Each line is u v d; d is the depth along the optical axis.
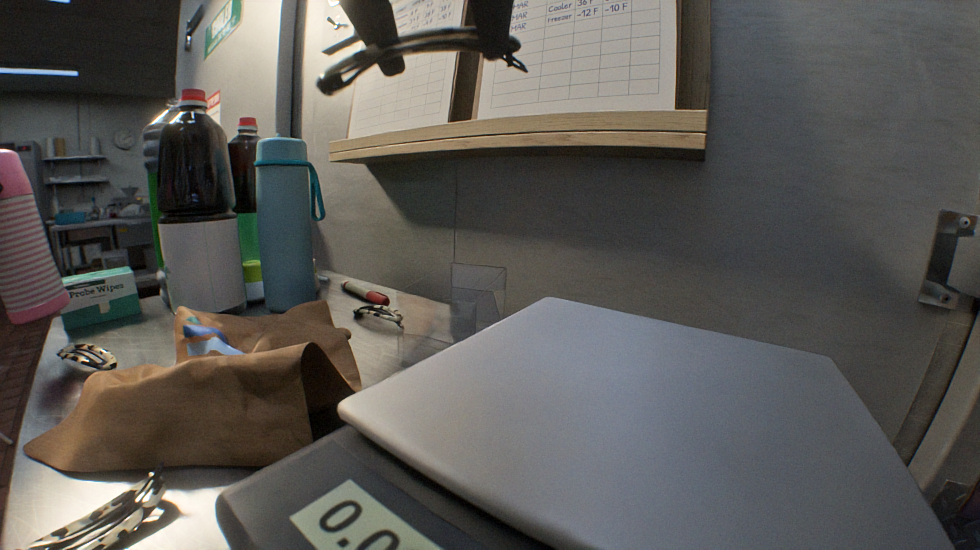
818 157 0.243
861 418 0.120
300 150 0.412
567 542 0.084
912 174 0.194
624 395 0.156
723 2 0.255
